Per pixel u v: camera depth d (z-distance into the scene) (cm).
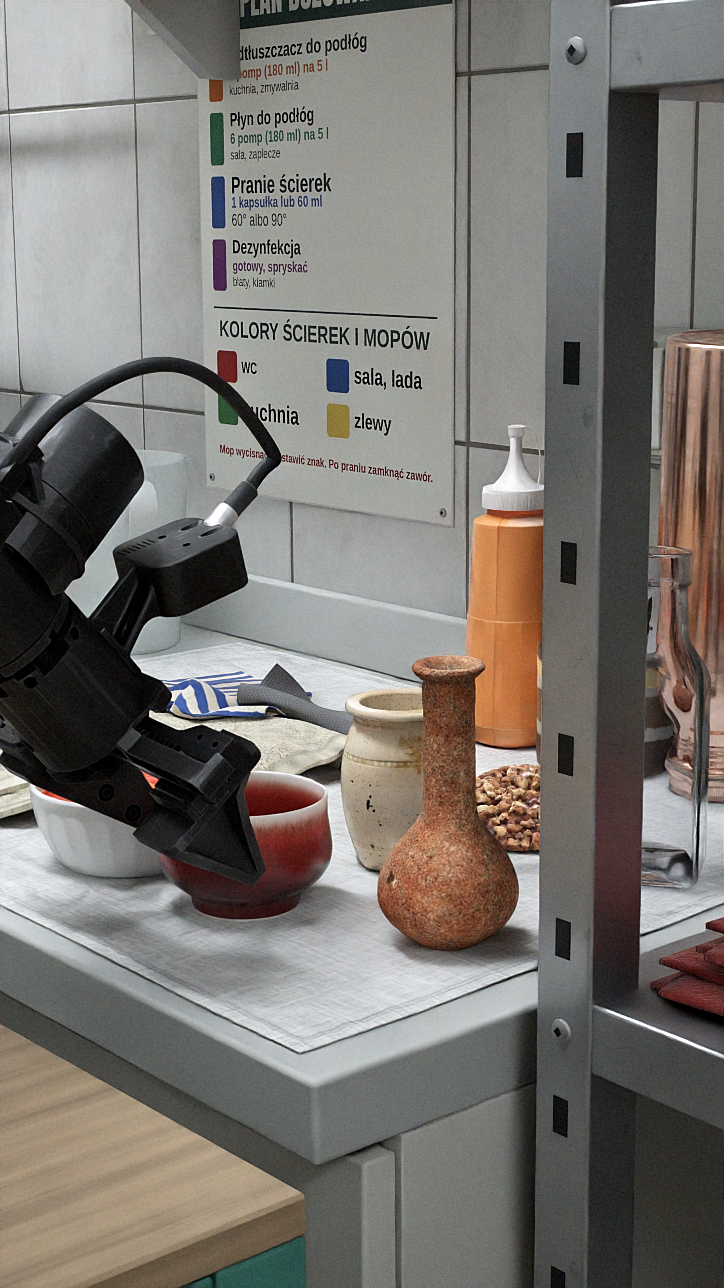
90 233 173.3
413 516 145.9
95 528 85.7
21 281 182.9
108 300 172.6
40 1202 68.1
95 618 88.6
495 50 133.5
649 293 75.8
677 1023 78.1
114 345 172.8
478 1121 84.1
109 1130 73.4
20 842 107.5
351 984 87.2
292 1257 68.6
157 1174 70.0
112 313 172.4
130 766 96.8
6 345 186.4
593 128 73.3
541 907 81.2
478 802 107.1
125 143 167.5
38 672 84.4
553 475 77.3
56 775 88.9
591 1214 81.9
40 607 83.8
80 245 174.7
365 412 148.4
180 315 164.8
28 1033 100.1
